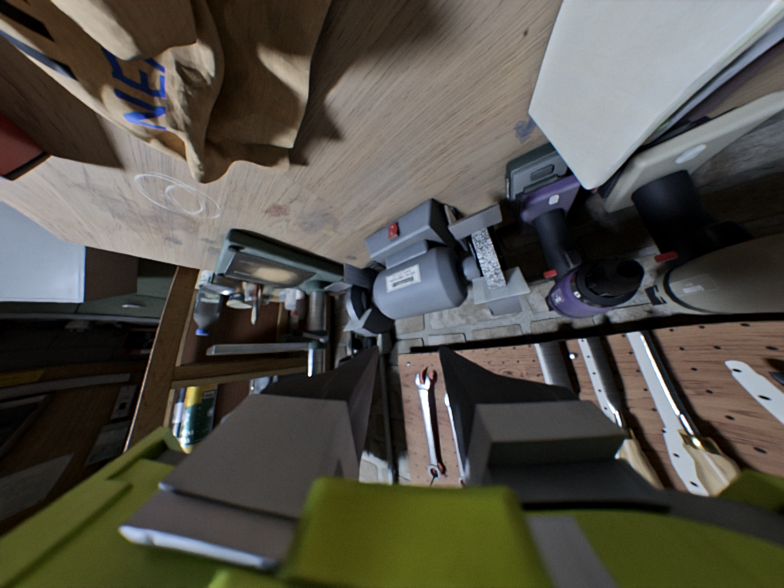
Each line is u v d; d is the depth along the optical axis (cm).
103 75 8.5
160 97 9.7
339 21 10.5
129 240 27.8
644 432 18.0
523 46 12.0
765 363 14.7
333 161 20.8
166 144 12.3
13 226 56.4
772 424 14.2
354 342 52.0
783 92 11.0
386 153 20.5
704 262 12.5
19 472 80.7
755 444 14.4
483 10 10.4
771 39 7.7
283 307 105.0
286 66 11.3
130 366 112.6
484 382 6.2
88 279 67.2
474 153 21.2
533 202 21.1
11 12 7.3
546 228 22.8
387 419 45.5
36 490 82.0
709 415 15.7
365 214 30.3
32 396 84.5
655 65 7.1
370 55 12.4
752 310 11.7
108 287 76.6
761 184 18.4
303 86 12.9
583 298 16.0
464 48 12.2
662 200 15.3
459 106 16.3
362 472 49.2
